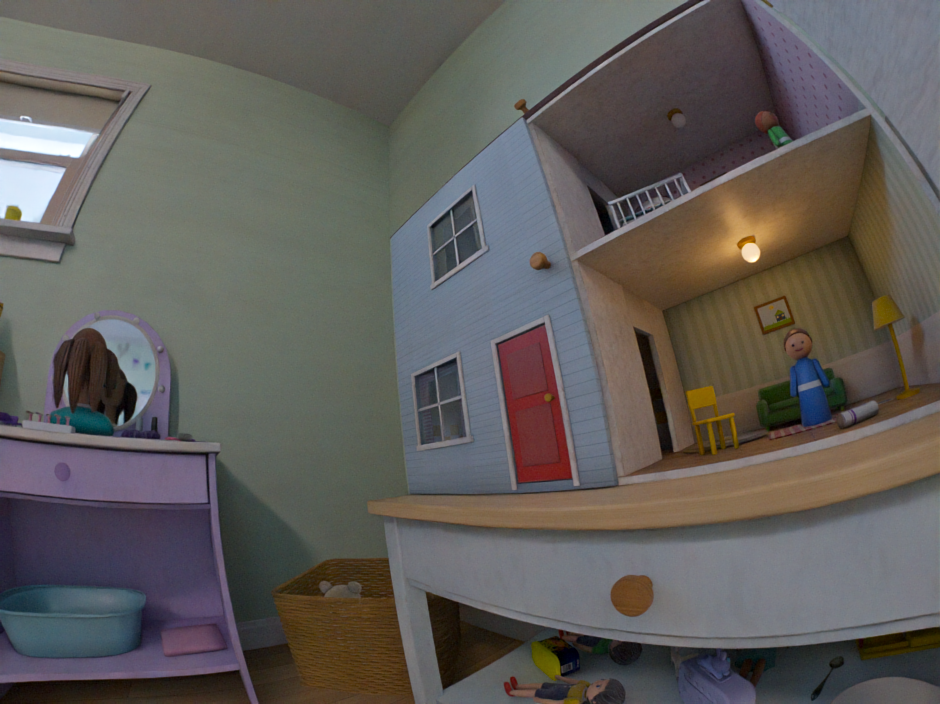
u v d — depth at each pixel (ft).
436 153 4.575
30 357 1.705
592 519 0.857
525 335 1.463
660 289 1.730
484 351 1.629
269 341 3.612
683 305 1.950
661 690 1.145
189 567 2.254
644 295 1.788
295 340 3.832
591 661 1.602
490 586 1.177
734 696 0.728
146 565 1.982
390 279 5.049
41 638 0.734
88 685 0.939
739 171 0.878
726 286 1.755
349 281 4.563
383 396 4.422
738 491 0.609
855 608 0.370
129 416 2.291
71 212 2.122
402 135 5.527
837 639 0.384
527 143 1.548
